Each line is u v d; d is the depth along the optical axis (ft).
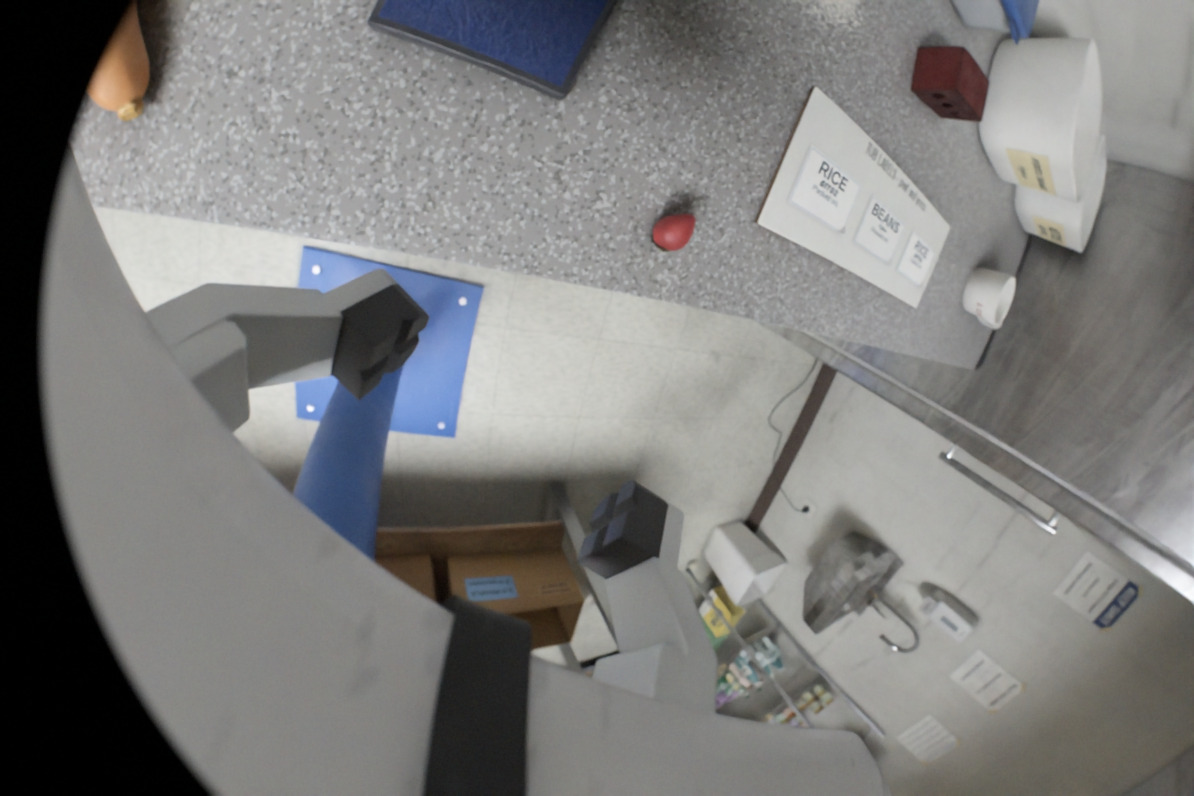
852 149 0.983
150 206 0.192
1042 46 1.044
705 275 0.919
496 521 4.148
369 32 0.340
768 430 6.487
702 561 7.265
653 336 4.428
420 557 2.960
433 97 0.453
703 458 5.842
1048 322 2.218
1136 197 1.719
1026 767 2.588
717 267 0.929
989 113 1.268
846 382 6.190
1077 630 2.908
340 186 0.419
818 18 0.762
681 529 0.263
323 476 1.252
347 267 2.288
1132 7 0.762
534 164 0.604
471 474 3.730
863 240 1.162
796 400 6.579
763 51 0.736
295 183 0.367
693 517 6.386
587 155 0.651
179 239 1.217
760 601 6.793
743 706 6.676
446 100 0.468
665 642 0.197
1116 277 1.852
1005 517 4.002
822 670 5.477
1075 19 1.037
